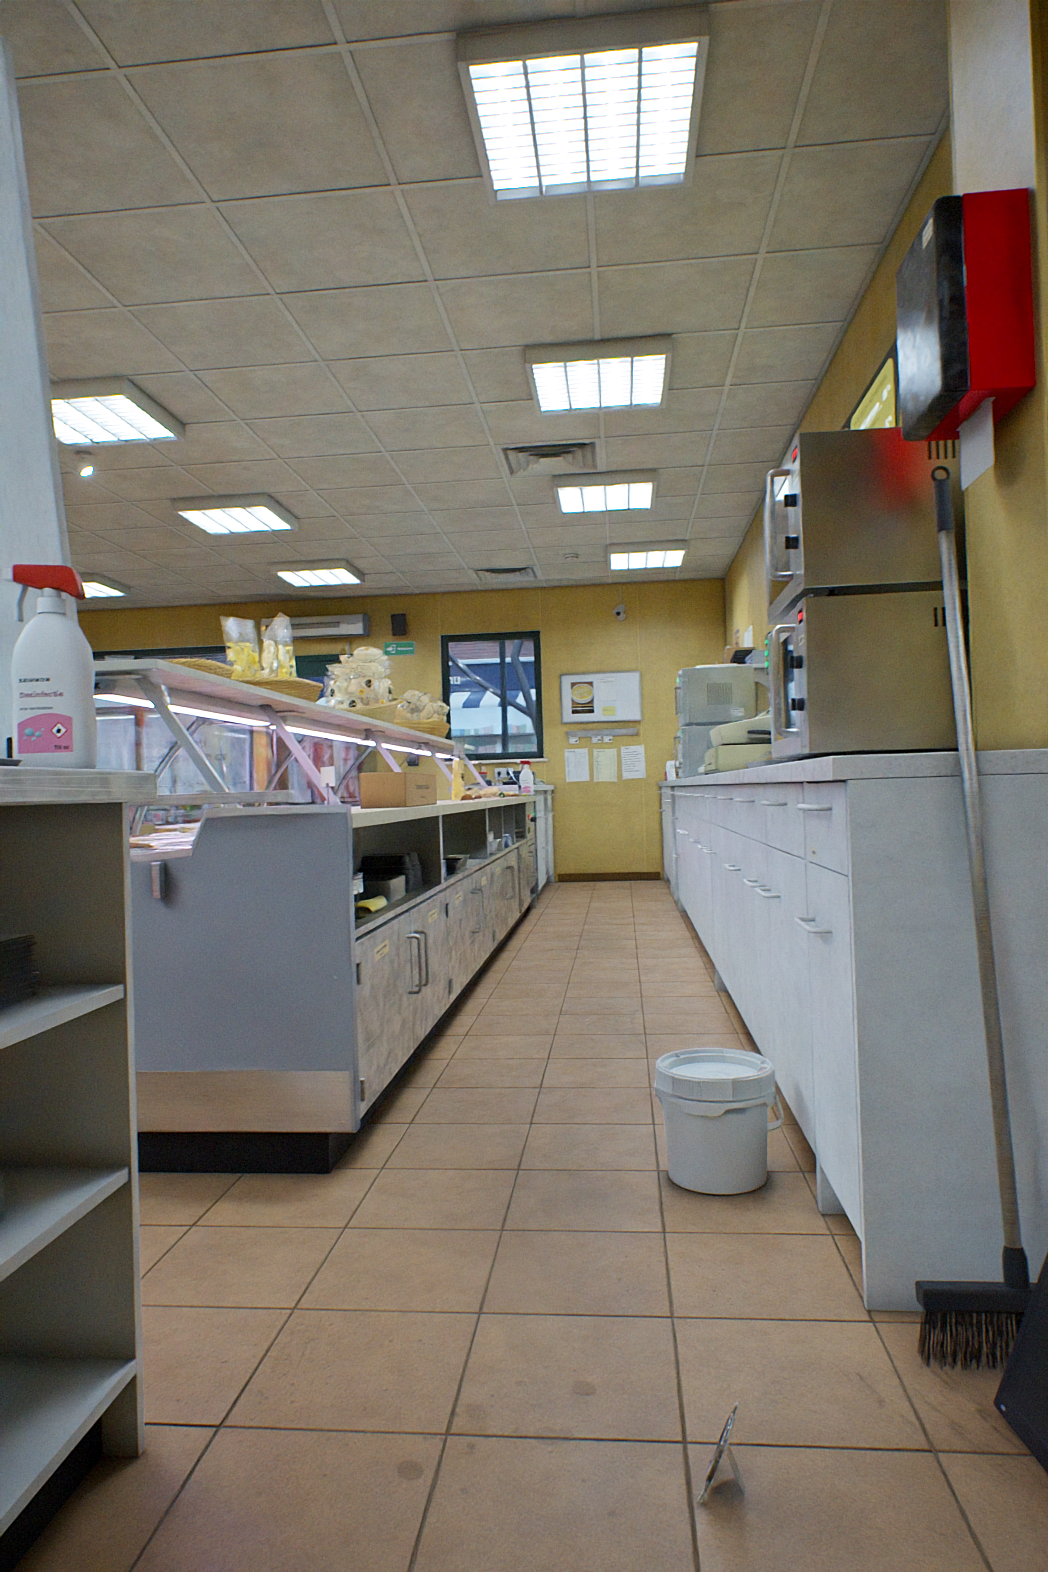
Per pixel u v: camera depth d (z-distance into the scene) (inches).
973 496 77.82
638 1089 113.27
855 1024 65.11
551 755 370.02
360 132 114.00
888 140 118.03
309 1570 44.29
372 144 116.16
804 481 83.30
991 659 75.17
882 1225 64.51
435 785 139.28
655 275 147.94
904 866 64.63
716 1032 138.23
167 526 274.10
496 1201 83.55
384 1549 45.38
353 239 135.92
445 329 163.04
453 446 218.21
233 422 199.94
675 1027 141.80
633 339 167.83
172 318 156.47
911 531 82.38
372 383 183.55
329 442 213.43
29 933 53.26
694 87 103.88
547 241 137.85
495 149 112.98
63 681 48.12
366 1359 60.74
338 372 178.34
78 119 110.34
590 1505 47.77
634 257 142.66
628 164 116.99
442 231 134.58
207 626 384.06
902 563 82.42
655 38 97.19
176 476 232.61
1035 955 63.74
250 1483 50.03
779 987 96.89
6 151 49.16
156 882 90.66
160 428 194.68
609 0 95.97
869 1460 50.34
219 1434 53.97
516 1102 109.96
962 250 66.23
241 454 219.14
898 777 64.77
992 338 65.97
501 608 372.55
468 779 373.07
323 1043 90.12
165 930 91.75
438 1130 101.56
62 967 53.05
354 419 200.88
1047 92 64.71
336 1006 90.04
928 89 109.76
